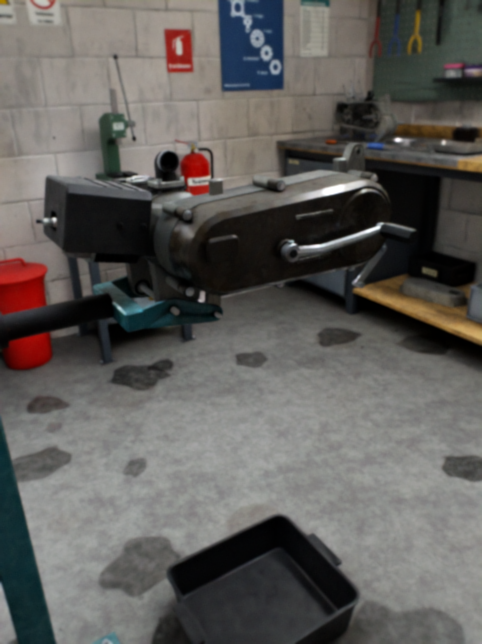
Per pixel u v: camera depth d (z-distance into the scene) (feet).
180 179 2.802
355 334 9.377
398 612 4.425
